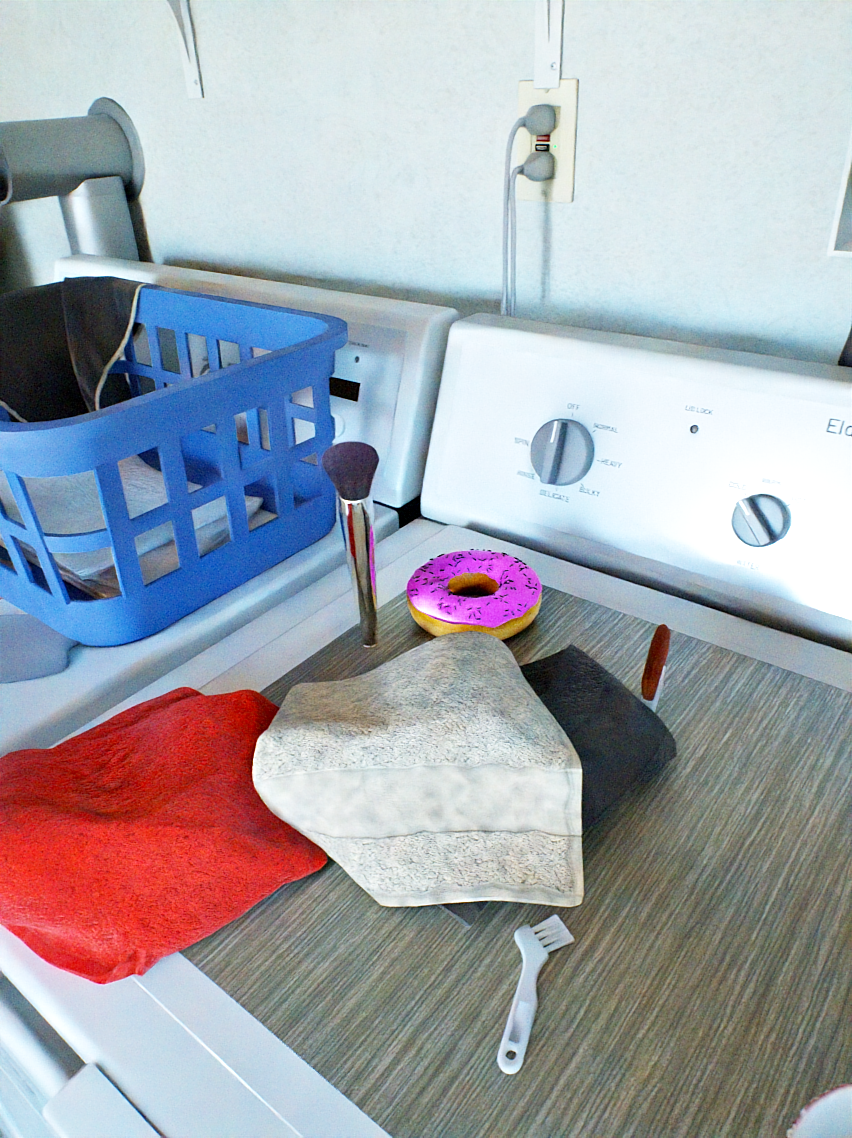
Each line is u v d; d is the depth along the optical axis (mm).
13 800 427
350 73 977
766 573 651
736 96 741
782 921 413
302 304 914
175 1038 378
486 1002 384
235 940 417
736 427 653
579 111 832
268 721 524
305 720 465
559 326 773
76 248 1294
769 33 705
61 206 1273
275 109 1070
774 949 401
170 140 1215
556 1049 364
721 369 658
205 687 595
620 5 767
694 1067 355
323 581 754
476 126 908
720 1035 367
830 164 719
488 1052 364
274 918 427
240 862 423
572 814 434
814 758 508
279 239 1165
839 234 679
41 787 455
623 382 703
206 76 1118
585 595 676
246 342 848
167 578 675
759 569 654
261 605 747
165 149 1230
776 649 607
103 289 955
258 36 1036
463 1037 370
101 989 400
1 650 674
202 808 437
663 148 798
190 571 692
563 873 426
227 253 1244
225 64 1089
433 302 1047
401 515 1033
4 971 418
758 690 565
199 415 643
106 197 1262
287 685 589
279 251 1175
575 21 798
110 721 552
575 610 656
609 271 885
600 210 863
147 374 978
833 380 617
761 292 800
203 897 411
